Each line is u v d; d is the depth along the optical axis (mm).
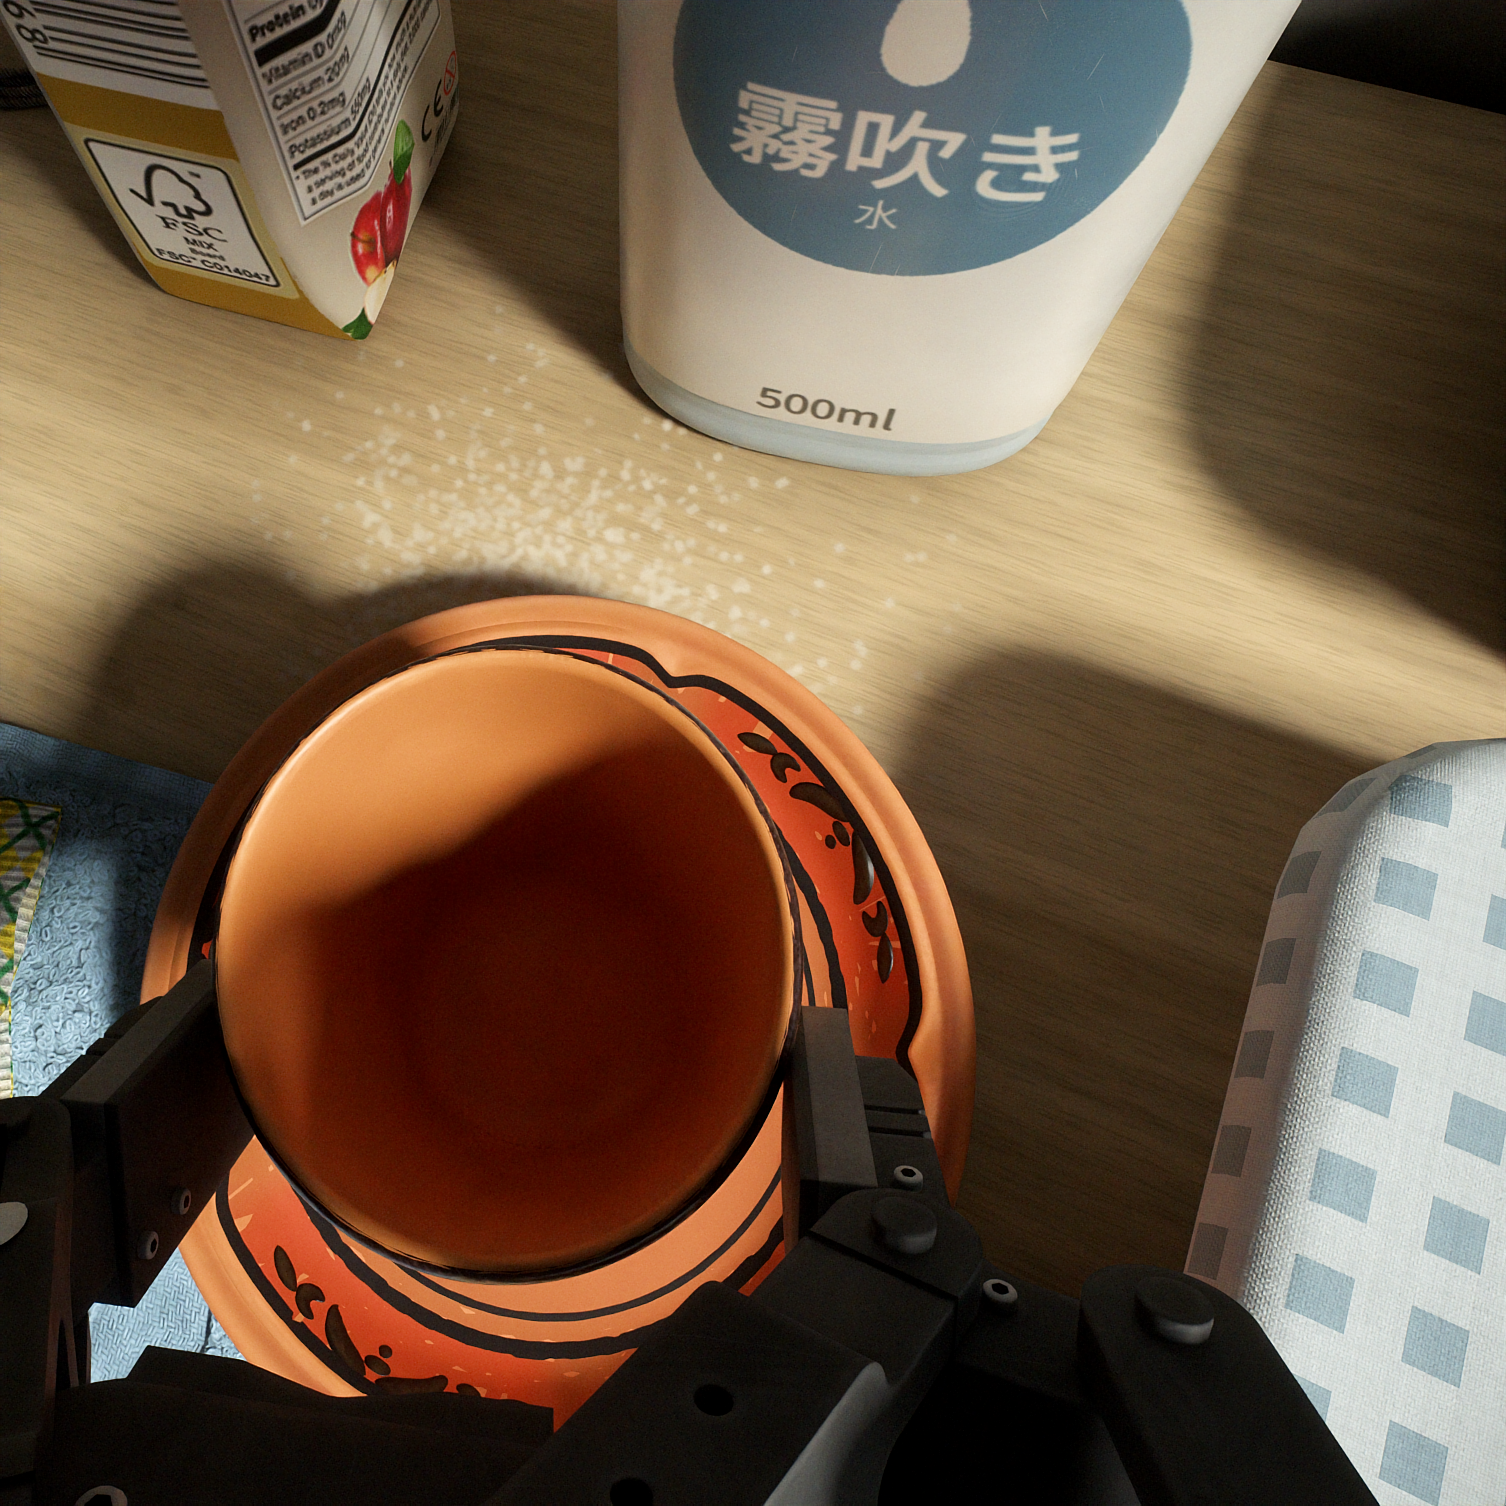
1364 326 242
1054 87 150
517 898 211
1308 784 216
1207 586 230
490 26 295
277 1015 152
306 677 248
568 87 286
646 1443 72
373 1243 125
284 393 270
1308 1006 149
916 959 192
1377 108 257
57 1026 228
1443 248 245
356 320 260
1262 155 257
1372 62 270
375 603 251
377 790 167
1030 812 221
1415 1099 142
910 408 217
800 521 245
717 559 244
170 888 211
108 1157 123
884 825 199
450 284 273
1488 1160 139
